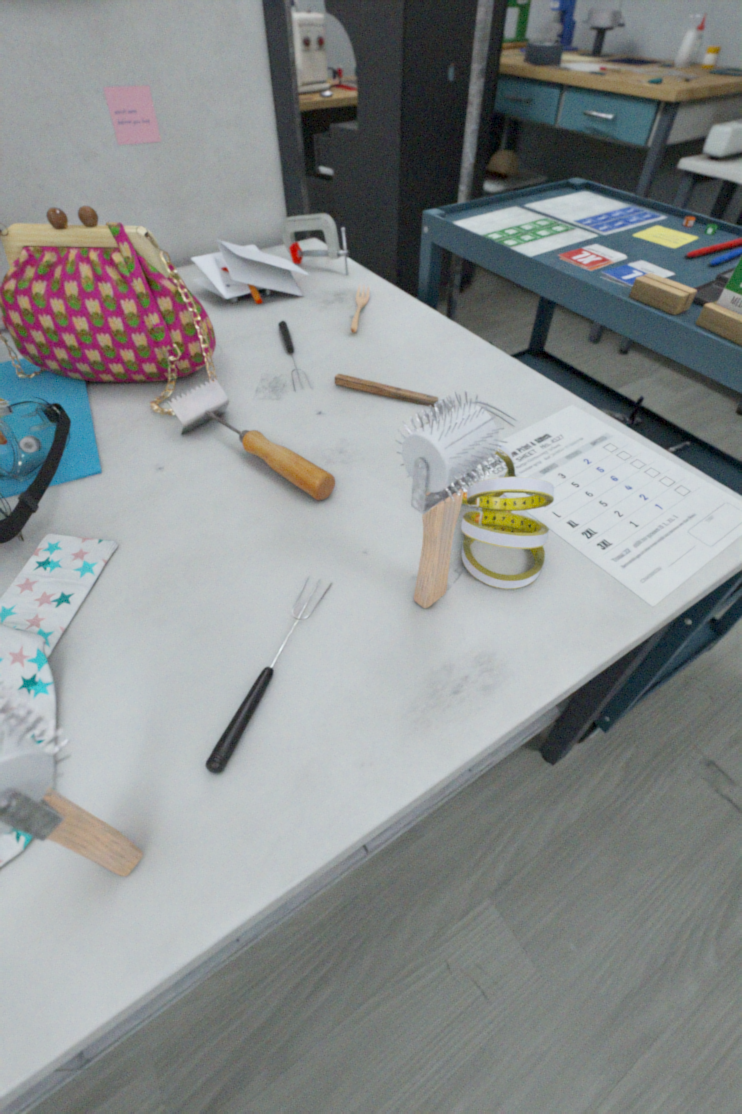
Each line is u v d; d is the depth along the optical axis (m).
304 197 1.564
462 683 0.448
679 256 0.785
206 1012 0.874
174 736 0.417
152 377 0.748
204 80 0.916
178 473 0.633
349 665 0.459
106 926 0.335
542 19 2.658
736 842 1.044
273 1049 0.844
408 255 2.281
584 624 0.488
